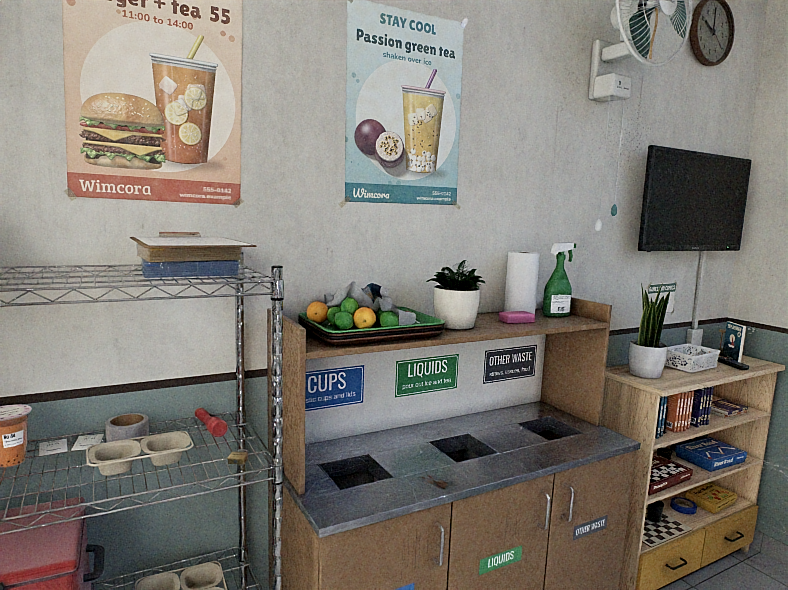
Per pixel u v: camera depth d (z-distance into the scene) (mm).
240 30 1438
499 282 2010
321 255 1654
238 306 1514
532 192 2019
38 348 1331
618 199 2250
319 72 1562
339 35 1573
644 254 2387
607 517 1804
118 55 1313
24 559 1106
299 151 1570
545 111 1988
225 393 1578
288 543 1517
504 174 1943
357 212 1689
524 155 1973
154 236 1420
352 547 1325
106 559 1488
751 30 2513
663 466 2383
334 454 1650
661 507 2405
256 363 1609
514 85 1902
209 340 1531
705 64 2352
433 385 1920
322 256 1656
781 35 2494
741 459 2536
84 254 1348
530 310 1906
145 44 1337
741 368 2394
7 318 1290
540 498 1628
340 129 1620
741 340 2503
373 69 1637
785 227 2523
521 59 1900
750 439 2634
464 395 1997
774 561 2604
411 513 1397
